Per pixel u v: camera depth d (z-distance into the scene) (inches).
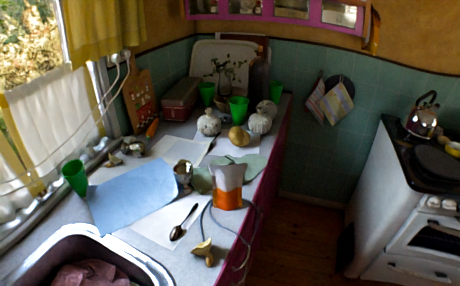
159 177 28.38
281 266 48.66
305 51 43.74
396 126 37.22
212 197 25.67
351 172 53.99
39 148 22.14
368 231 37.29
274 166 41.73
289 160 59.54
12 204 19.92
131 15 25.96
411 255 31.21
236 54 46.04
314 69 45.02
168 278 17.48
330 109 46.90
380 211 34.25
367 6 25.57
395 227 30.43
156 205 24.59
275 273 47.24
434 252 29.04
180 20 43.48
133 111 34.81
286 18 32.80
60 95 24.05
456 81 32.31
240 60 45.96
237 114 36.92
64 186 25.21
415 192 25.85
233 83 47.17
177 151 32.89
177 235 21.09
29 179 21.06
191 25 47.86
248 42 44.30
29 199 21.24
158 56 39.76
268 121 34.43
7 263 16.47
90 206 23.95
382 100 41.73
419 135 31.36
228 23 46.76
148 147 33.87
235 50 45.98
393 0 30.52
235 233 21.30
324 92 45.62
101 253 21.55
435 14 29.06
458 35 29.28
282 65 47.33
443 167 24.72
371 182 42.87
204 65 48.75
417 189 24.14
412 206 27.19
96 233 20.91
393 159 33.25
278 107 43.98
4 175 17.70
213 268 18.51
